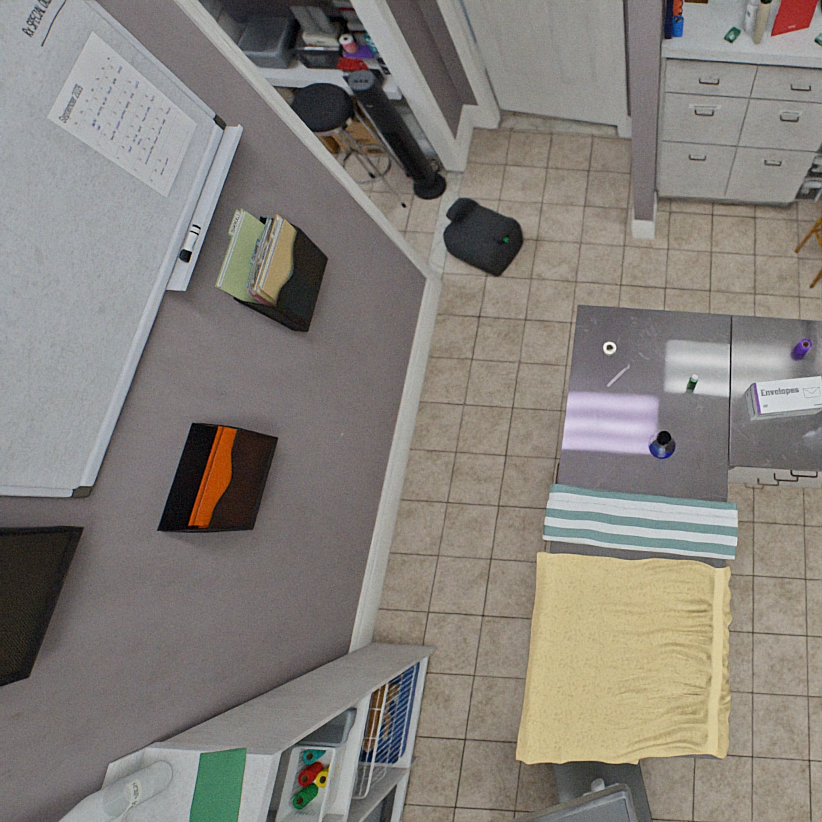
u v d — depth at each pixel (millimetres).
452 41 2206
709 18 1721
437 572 2064
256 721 1246
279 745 1136
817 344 1384
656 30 1447
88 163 904
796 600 2068
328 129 2007
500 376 2304
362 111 2446
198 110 1109
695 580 1196
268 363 1370
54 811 925
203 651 1223
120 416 995
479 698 1941
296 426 1495
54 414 877
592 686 1128
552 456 2208
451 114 2423
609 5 2041
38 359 850
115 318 966
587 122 2715
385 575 2055
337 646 1775
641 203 2256
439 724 1913
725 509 1220
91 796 942
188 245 1072
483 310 2393
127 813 1051
